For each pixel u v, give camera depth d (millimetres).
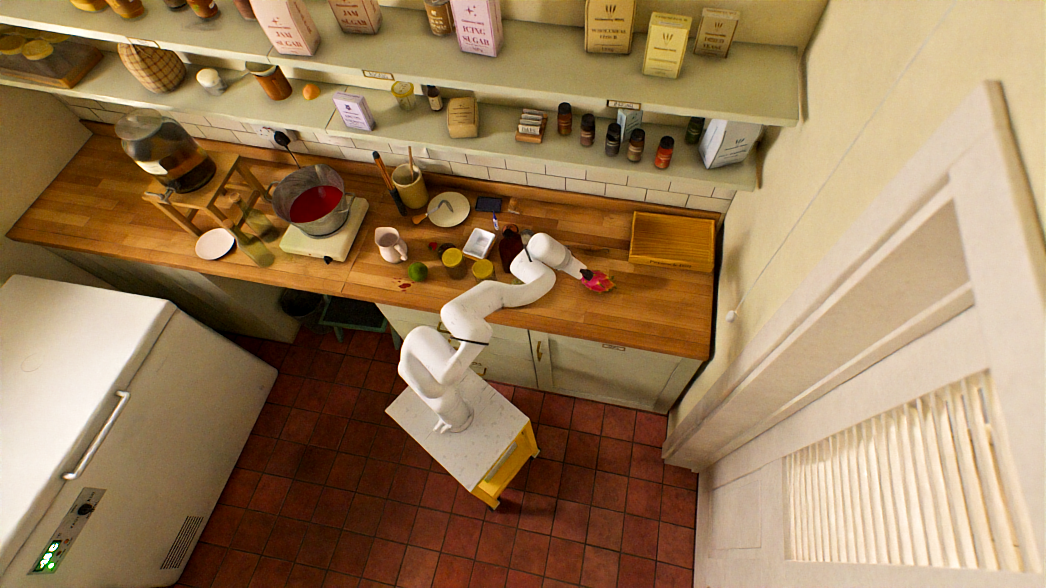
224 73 1747
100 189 2122
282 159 2138
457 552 2256
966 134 585
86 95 1723
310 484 2412
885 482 961
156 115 1617
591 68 1268
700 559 2113
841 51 1041
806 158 1134
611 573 2198
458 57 1303
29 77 1729
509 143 1561
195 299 2388
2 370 1798
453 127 1531
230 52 1341
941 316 822
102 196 2105
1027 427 446
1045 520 420
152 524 2025
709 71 1247
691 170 1487
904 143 743
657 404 2311
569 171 1851
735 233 1695
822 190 1012
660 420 2492
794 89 1208
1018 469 449
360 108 1522
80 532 1755
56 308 1902
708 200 1837
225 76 1740
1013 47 568
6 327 1873
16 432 1696
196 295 2331
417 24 1369
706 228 1927
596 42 1263
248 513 2364
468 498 2356
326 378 2652
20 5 1435
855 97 935
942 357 831
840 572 1038
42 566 1658
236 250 1963
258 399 2502
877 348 958
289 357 2715
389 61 1305
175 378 2002
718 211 1888
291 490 2404
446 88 1630
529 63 1284
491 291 1342
